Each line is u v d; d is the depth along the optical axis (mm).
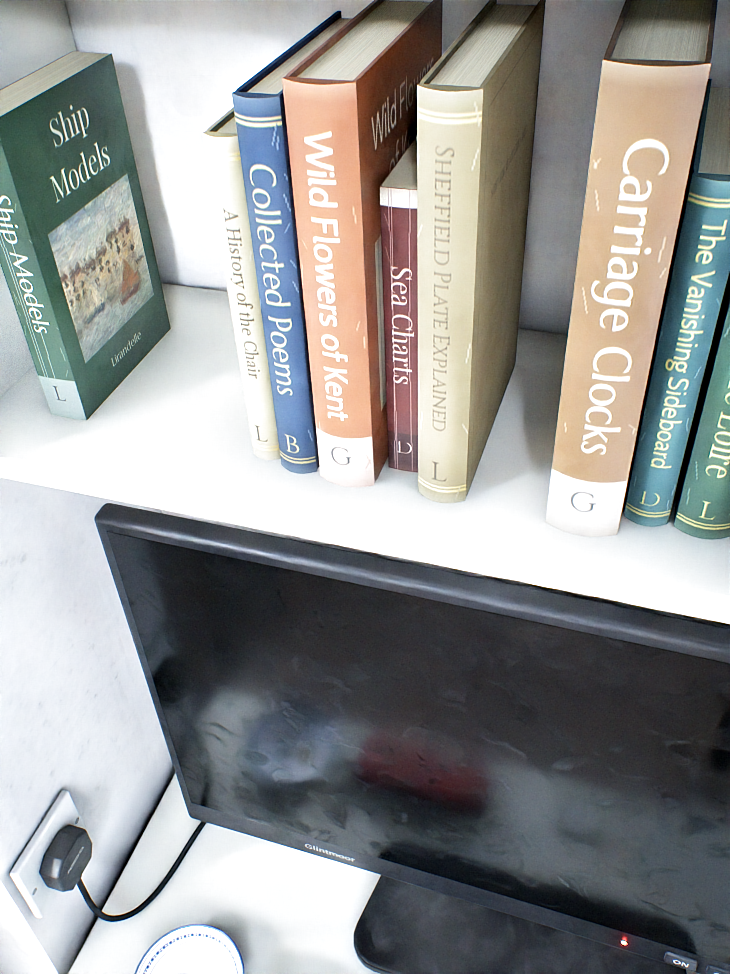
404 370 508
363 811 841
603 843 747
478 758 727
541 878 815
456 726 708
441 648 653
